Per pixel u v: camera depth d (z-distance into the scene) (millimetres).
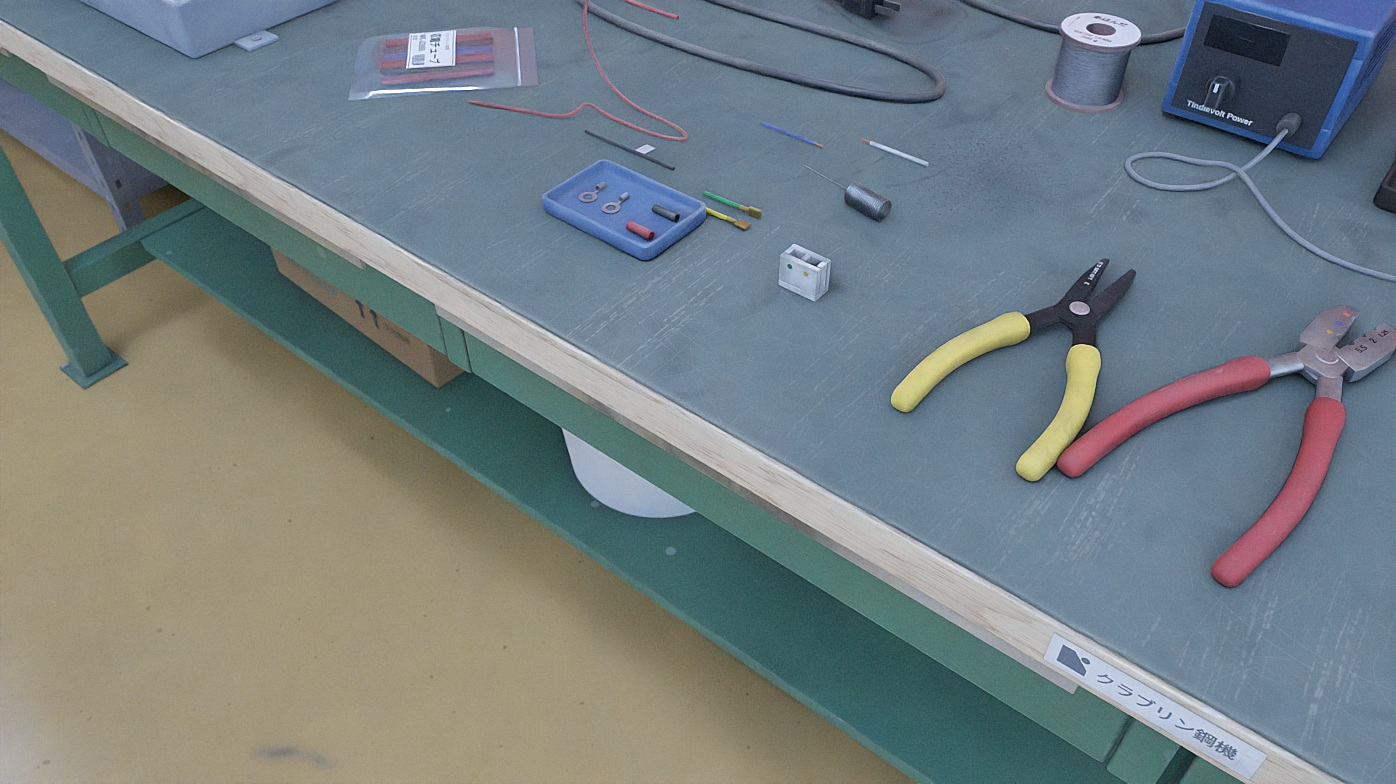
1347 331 567
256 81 794
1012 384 547
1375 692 416
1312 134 685
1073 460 492
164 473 1580
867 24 859
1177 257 627
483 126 743
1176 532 476
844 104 763
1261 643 433
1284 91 682
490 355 751
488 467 1329
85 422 1660
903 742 1055
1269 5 662
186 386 1719
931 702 1088
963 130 735
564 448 1352
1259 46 676
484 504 1533
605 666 1338
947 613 515
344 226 672
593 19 869
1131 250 632
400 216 662
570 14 876
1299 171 695
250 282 1608
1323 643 433
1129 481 498
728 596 1185
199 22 809
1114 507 487
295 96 776
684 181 689
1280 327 579
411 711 1293
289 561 1460
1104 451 501
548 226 653
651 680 1323
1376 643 433
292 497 1545
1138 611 445
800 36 844
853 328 580
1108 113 752
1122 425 507
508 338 614
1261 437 519
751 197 675
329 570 1449
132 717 1288
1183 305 594
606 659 1345
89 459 1602
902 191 679
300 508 1529
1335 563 463
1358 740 402
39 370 1749
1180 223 652
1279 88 683
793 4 888
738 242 640
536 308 595
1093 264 622
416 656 1349
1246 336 574
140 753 1253
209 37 821
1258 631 437
